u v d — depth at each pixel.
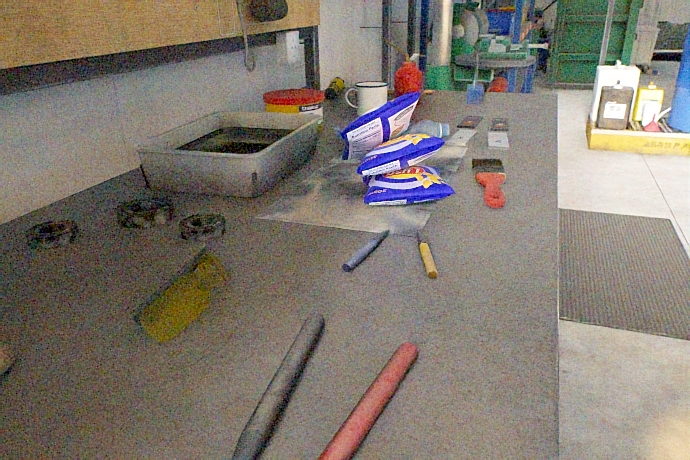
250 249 0.675
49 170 1.016
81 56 0.834
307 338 0.470
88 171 1.105
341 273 0.612
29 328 0.522
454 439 0.380
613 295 2.170
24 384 0.445
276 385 0.412
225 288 0.586
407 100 0.756
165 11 1.002
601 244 2.609
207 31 1.132
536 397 0.418
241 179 0.829
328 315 0.532
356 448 0.366
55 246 0.692
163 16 0.999
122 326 0.522
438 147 0.730
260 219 0.766
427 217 0.758
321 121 1.242
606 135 4.115
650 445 1.463
